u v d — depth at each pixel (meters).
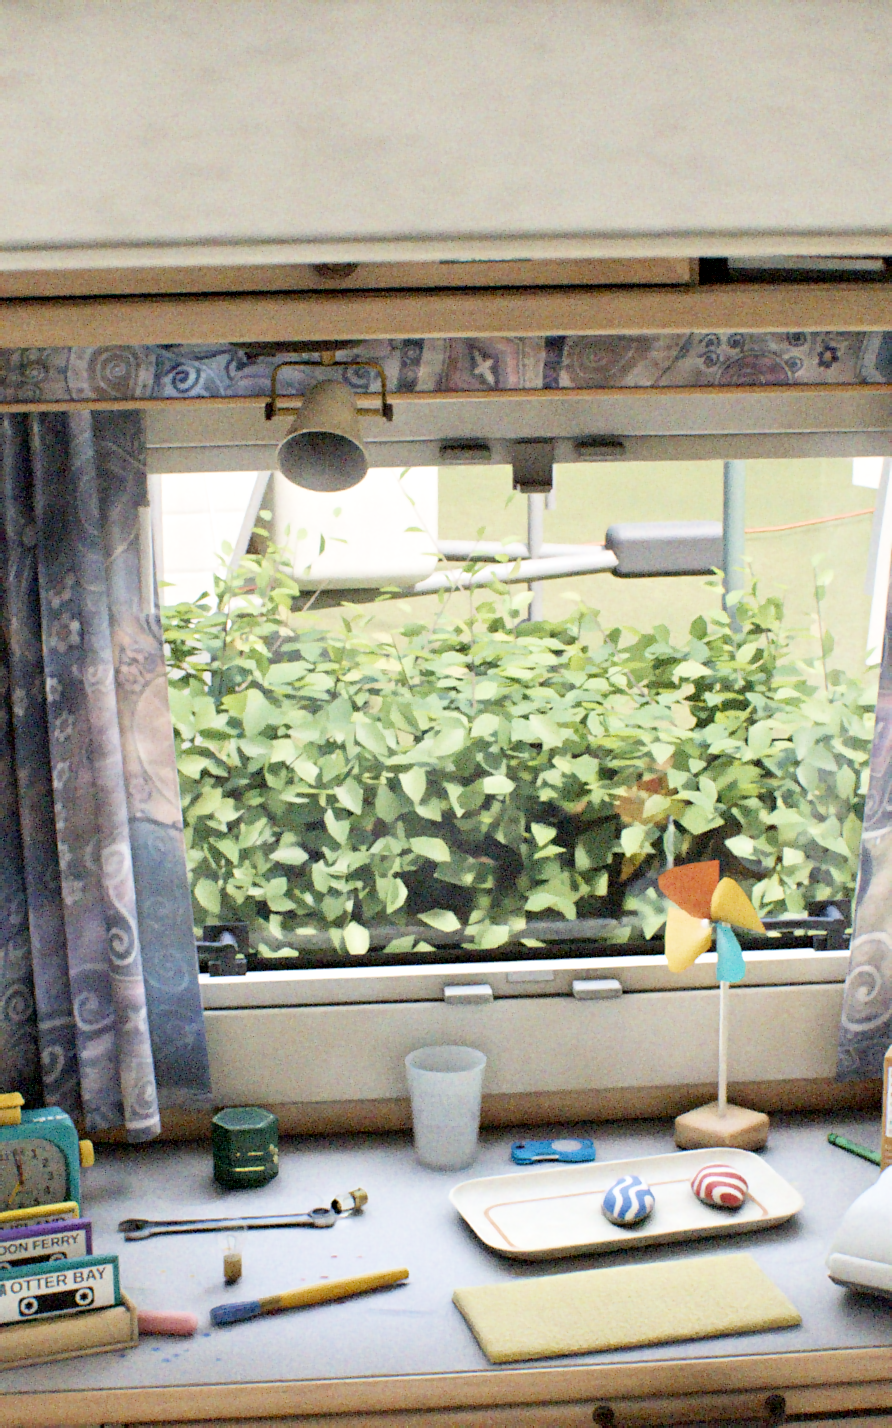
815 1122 2.761
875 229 0.416
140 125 0.402
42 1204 2.525
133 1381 2.282
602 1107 2.763
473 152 0.408
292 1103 2.720
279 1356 2.322
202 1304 2.410
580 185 0.410
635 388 2.466
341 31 0.402
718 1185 2.562
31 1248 2.376
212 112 0.403
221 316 2.267
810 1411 2.333
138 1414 2.263
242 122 0.403
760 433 2.623
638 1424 2.334
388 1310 2.399
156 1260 2.489
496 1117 2.755
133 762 2.610
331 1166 2.675
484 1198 2.589
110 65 0.400
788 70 0.409
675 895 2.656
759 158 0.412
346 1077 2.718
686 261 2.297
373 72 0.404
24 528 2.509
